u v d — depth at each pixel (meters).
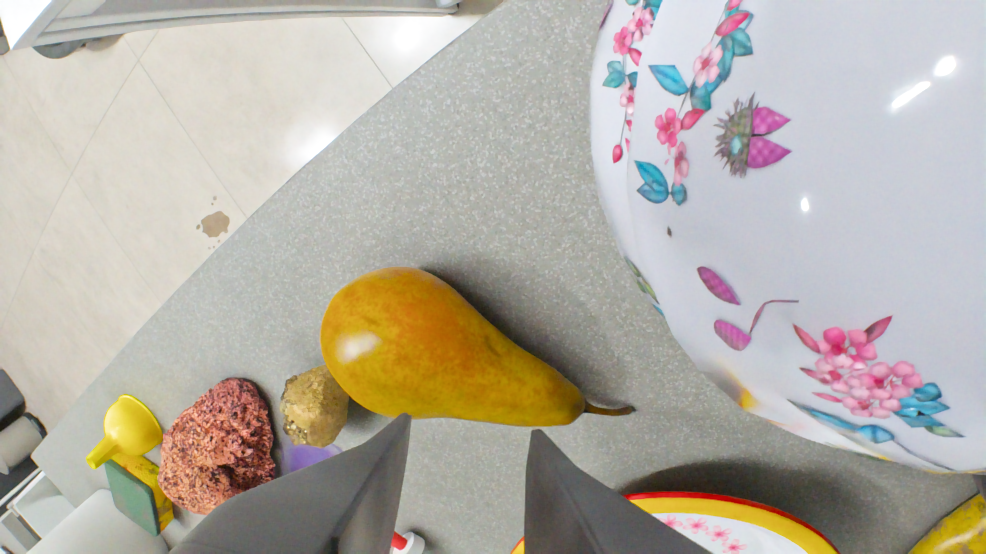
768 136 0.066
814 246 0.064
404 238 0.290
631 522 0.089
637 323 0.274
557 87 0.234
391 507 0.118
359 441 0.372
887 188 0.054
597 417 0.306
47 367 2.259
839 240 0.061
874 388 0.065
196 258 1.588
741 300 0.080
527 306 0.287
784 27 0.062
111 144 1.495
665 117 0.086
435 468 0.363
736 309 0.082
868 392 0.067
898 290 0.058
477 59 0.238
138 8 0.369
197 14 0.443
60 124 1.528
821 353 0.069
